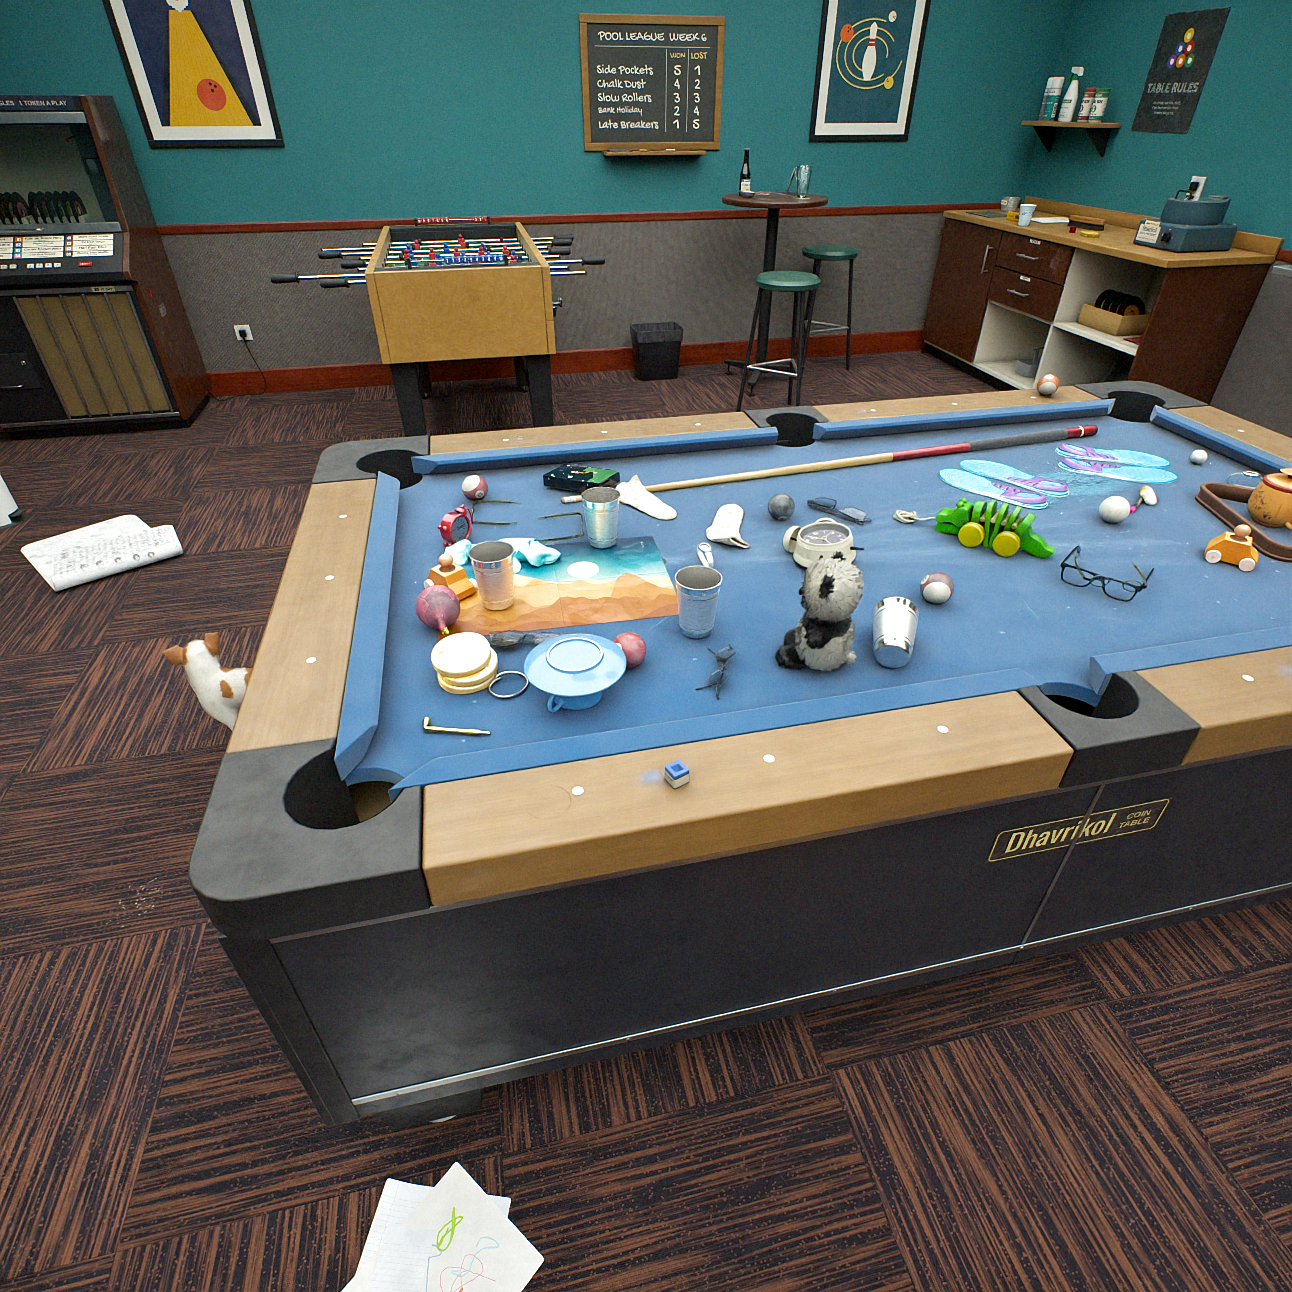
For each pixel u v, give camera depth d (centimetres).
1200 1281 117.3
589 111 423.2
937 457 189.2
